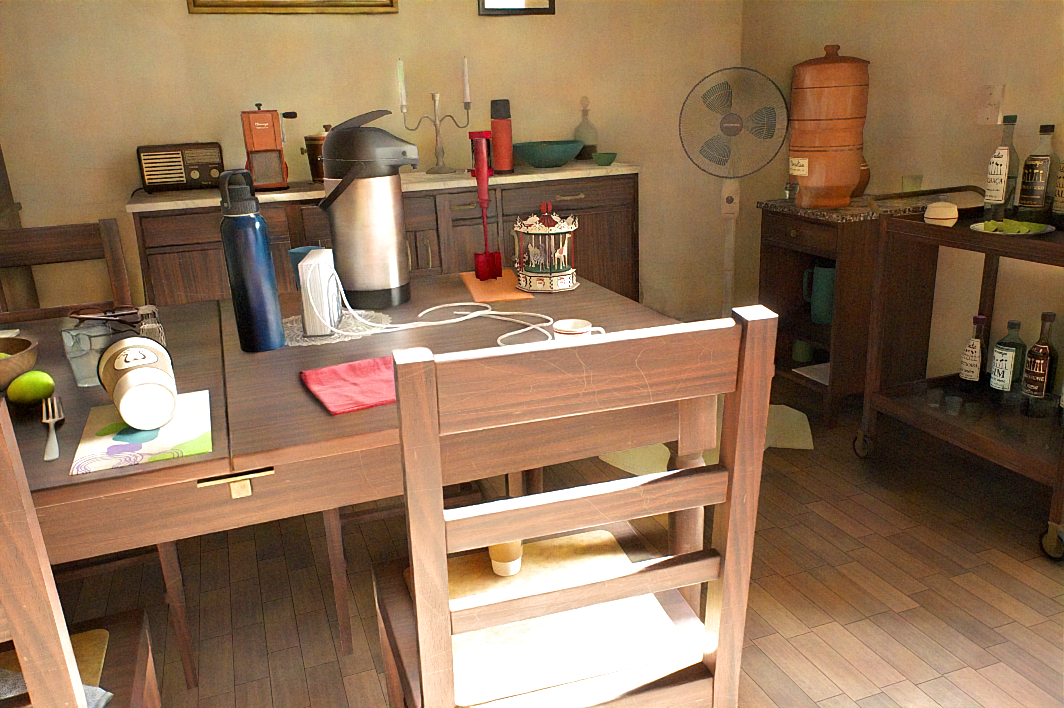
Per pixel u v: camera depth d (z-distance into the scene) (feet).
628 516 3.004
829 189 9.136
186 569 7.253
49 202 9.792
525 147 10.623
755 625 6.153
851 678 5.575
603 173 10.372
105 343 4.865
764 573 6.798
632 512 3.002
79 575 5.989
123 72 9.709
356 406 3.635
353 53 10.508
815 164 9.081
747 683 5.565
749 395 2.920
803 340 9.703
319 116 10.561
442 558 2.808
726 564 3.195
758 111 10.916
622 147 12.100
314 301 4.720
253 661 6.012
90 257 6.139
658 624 3.740
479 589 4.065
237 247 4.350
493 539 2.872
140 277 10.331
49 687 2.566
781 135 10.963
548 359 2.666
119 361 3.594
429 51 10.819
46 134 9.608
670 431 4.106
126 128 9.864
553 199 10.284
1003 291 8.758
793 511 7.760
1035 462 6.826
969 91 8.808
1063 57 7.827
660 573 3.151
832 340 9.228
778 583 6.655
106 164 9.889
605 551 4.350
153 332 4.607
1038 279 8.368
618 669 3.467
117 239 6.167
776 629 6.099
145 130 9.937
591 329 4.097
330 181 5.184
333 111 10.603
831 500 7.935
